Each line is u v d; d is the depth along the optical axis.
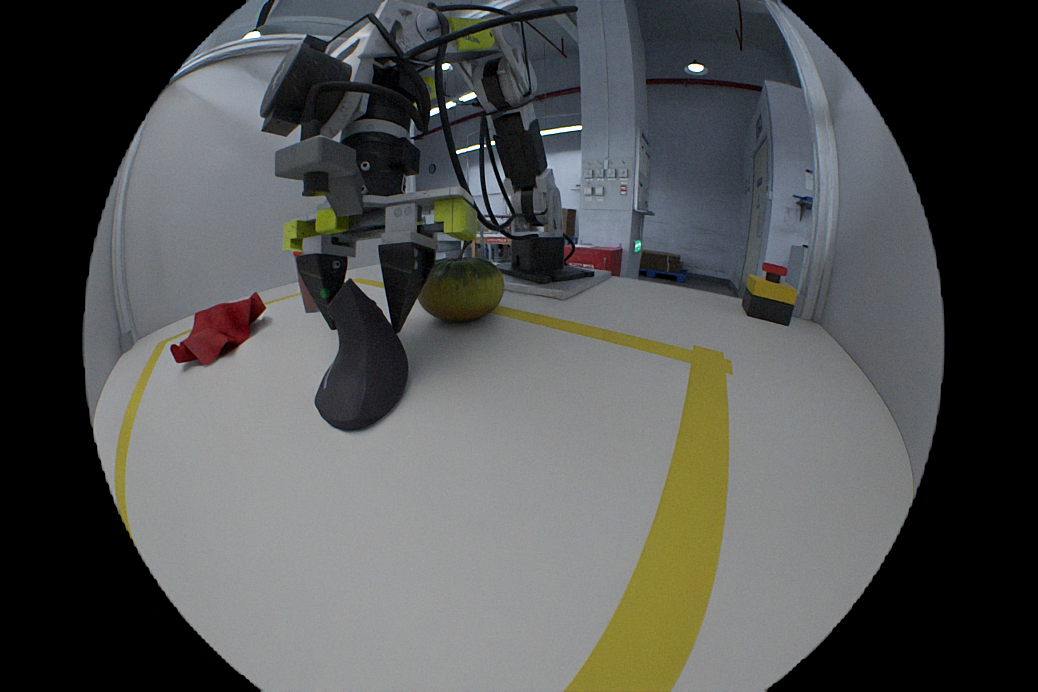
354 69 0.116
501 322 0.296
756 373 0.185
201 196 0.348
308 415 0.146
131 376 0.146
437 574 0.074
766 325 0.292
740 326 0.287
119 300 0.188
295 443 0.123
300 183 0.552
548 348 0.235
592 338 0.255
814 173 0.248
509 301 0.373
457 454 0.126
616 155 2.447
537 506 0.100
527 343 0.245
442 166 7.227
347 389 0.147
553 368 0.203
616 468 0.116
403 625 0.056
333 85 0.105
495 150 6.112
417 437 0.136
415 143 7.508
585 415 0.153
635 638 0.050
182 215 0.320
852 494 0.064
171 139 0.197
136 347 0.232
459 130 6.456
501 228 0.357
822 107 0.163
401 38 0.123
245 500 0.083
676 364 0.205
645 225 4.878
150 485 0.057
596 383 0.183
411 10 0.114
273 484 0.096
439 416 0.153
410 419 0.149
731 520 0.082
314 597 0.056
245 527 0.071
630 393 0.171
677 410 0.152
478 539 0.087
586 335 0.261
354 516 0.091
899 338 0.097
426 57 0.157
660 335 0.261
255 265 0.520
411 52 0.125
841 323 0.232
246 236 0.481
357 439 0.132
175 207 0.295
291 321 0.316
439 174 7.395
